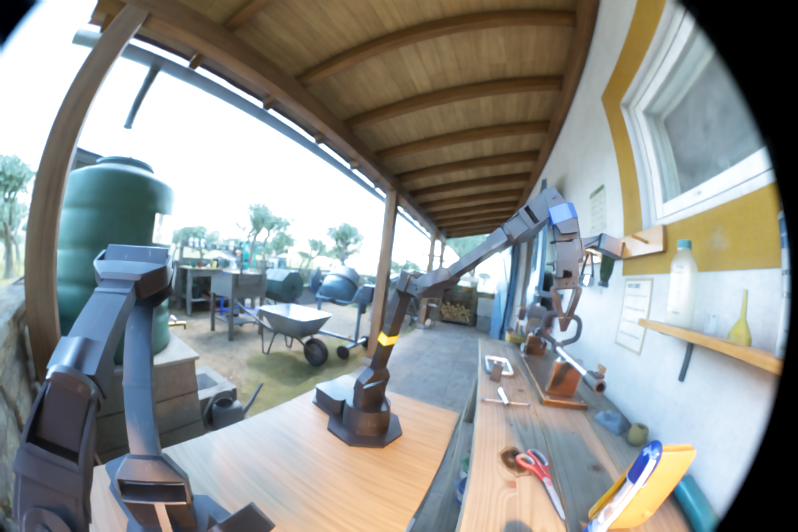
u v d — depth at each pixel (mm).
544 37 612
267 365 2449
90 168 516
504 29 666
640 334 454
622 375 513
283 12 634
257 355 2654
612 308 686
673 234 296
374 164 2102
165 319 1041
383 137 1952
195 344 2561
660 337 343
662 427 220
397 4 634
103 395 94
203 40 542
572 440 387
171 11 331
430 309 6767
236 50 694
